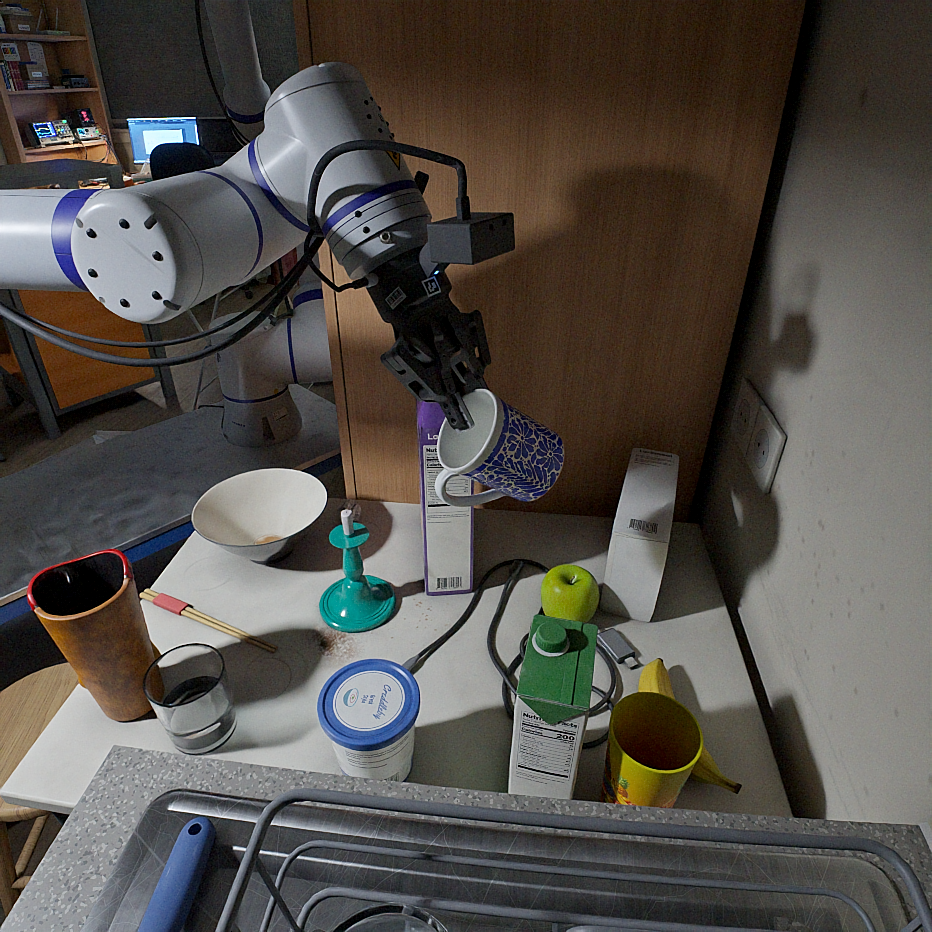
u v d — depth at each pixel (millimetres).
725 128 729
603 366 909
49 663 1235
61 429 2730
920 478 463
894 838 402
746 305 883
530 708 486
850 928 354
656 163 758
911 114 492
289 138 525
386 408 985
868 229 557
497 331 898
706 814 420
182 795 423
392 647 762
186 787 432
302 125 516
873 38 553
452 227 491
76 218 440
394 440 1016
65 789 594
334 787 435
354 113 519
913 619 459
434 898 377
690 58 695
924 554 452
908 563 471
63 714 668
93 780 433
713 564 962
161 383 2997
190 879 363
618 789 538
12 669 1218
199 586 848
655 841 404
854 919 358
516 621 802
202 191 484
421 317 576
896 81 515
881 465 518
